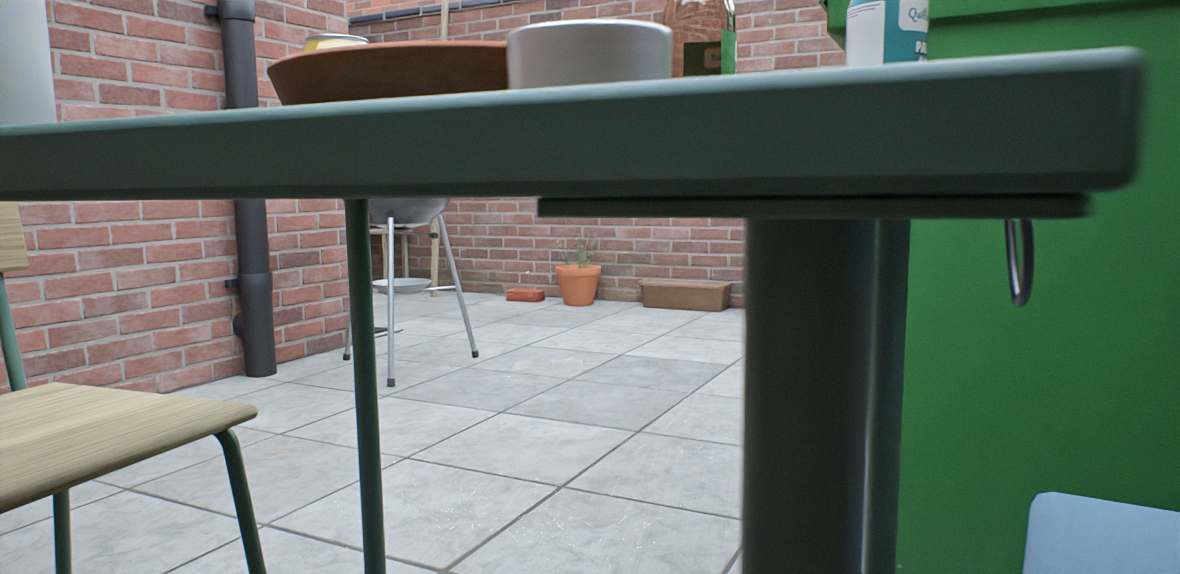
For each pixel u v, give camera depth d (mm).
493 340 3604
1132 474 1055
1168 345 1013
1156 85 974
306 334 3306
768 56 4149
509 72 183
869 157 122
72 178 196
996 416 1115
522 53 176
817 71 125
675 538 1572
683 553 1508
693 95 132
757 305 172
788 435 169
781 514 172
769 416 172
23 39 317
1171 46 961
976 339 1109
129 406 932
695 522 1645
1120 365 1040
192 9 2764
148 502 1798
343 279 3483
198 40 2791
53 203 2389
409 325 4034
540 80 173
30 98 321
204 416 886
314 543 1578
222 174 176
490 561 1491
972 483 1144
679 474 1916
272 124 169
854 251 163
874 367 737
